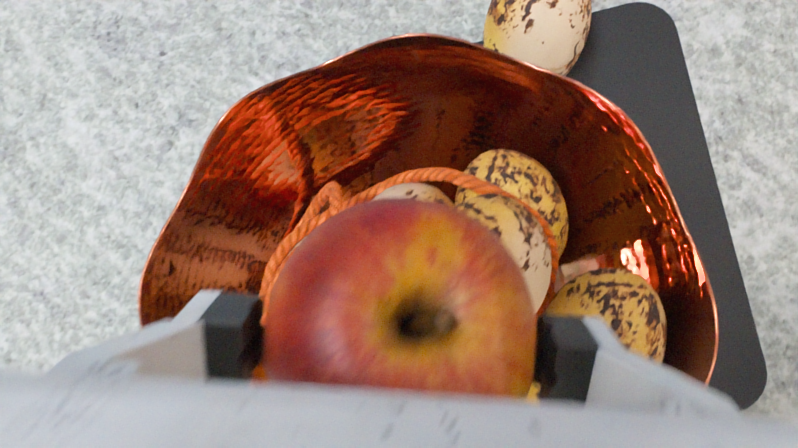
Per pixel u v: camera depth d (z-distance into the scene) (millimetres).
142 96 418
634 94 364
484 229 118
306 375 101
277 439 63
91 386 70
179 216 300
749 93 358
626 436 68
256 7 410
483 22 385
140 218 410
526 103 309
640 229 297
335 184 316
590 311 258
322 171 359
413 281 107
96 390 69
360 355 100
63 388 69
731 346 345
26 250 421
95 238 414
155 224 408
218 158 305
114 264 411
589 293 263
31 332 416
